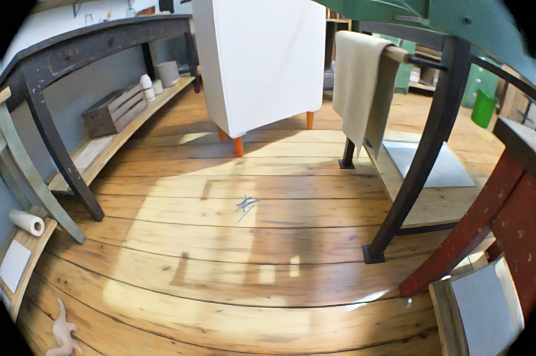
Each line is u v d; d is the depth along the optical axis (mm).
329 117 1489
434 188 627
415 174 415
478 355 196
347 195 904
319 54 1017
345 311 540
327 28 2128
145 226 812
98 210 807
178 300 581
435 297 385
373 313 519
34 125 707
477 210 281
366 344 448
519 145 155
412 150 797
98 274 625
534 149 124
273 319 541
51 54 407
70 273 590
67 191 719
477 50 529
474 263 420
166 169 1107
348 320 516
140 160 1198
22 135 616
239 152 1123
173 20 1331
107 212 870
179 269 669
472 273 379
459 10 166
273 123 1436
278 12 757
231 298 595
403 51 270
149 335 475
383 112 455
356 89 483
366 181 965
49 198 537
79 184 686
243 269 673
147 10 1372
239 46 771
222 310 564
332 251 706
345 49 530
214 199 923
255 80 911
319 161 1095
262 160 1120
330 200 888
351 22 1829
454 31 197
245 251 726
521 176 170
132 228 801
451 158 750
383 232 577
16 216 467
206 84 1010
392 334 454
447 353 259
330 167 1054
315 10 835
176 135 1401
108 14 1001
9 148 321
